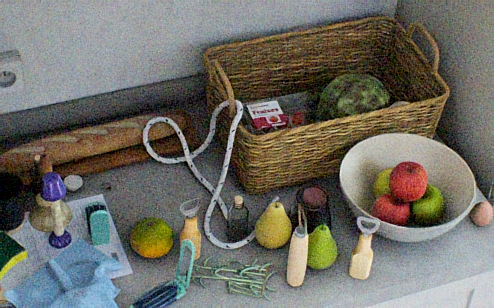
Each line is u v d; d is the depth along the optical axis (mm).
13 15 1921
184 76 2180
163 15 2051
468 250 1932
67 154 2006
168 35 2090
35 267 1850
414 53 2108
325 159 2000
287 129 1897
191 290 1830
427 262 1905
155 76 2150
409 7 2210
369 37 2196
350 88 2026
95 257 1872
